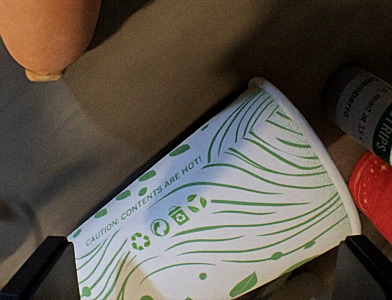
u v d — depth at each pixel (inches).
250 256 5.77
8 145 6.07
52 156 6.55
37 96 5.93
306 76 8.27
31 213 6.88
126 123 6.91
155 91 6.86
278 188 5.58
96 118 6.60
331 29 7.95
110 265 5.96
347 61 8.63
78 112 6.39
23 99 5.84
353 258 4.14
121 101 6.66
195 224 5.75
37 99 5.95
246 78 7.59
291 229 5.68
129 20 6.01
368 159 10.47
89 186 7.19
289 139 5.63
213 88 7.37
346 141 10.04
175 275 5.81
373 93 7.79
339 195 5.56
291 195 5.57
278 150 5.64
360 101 7.92
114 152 7.08
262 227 5.65
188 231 5.76
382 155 7.66
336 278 4.65
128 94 6.65
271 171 5.61
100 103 6.50
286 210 5.60
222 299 6.24
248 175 5.68
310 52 7.99
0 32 4.47
